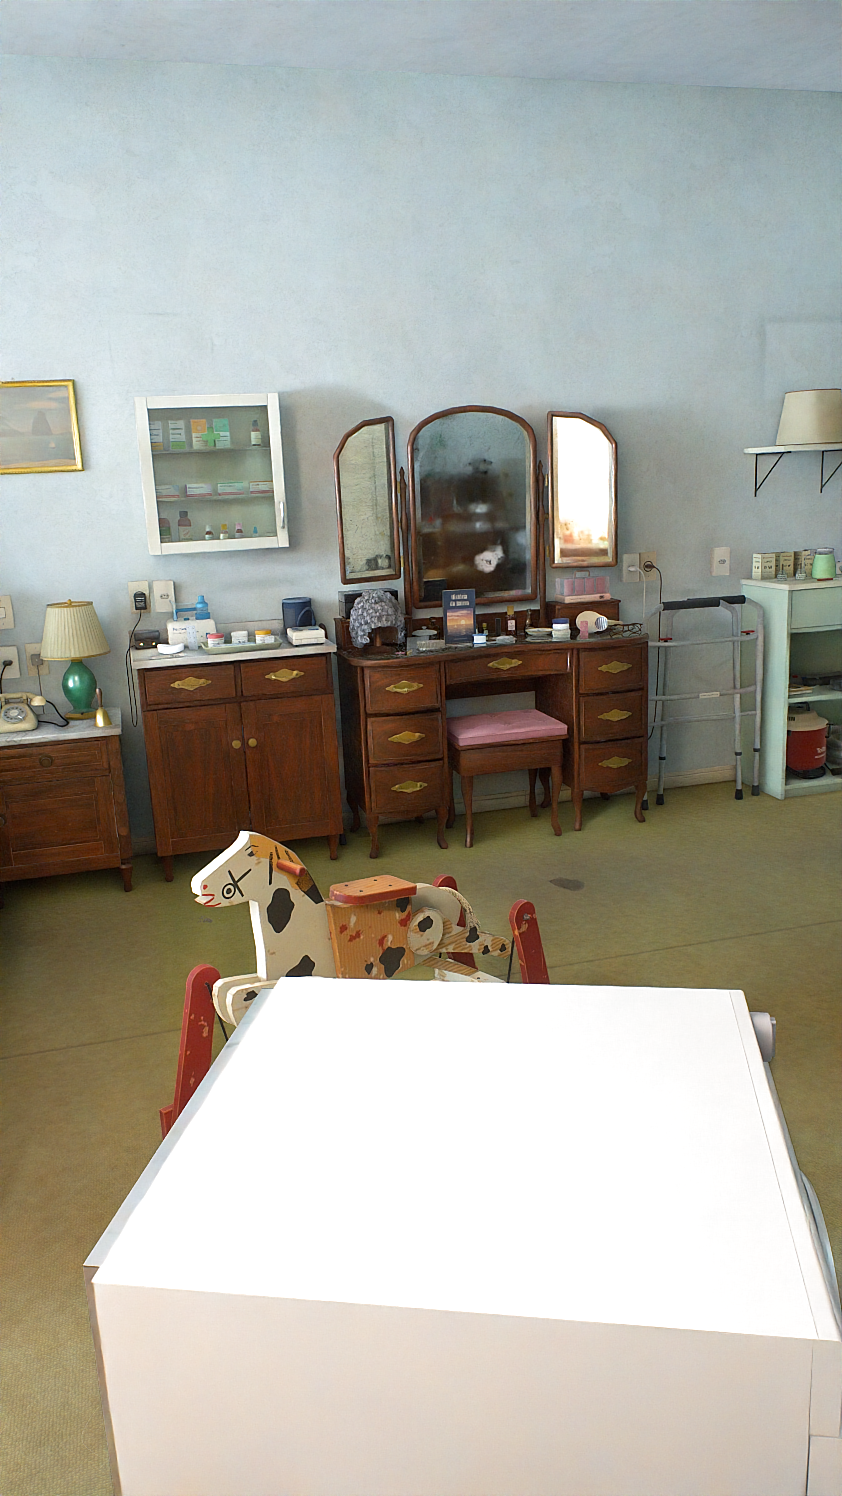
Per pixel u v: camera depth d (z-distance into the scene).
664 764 4.835
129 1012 2.997
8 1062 2.761
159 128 3.774
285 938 2.281
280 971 2.285
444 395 4.229
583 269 4.262
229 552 4.147
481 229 4.129
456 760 4.160
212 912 3.679
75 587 4.031
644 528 4.565
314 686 3.931
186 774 3.878
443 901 2.591
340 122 3.919
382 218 4.028
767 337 4.522
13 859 3.765
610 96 4.145
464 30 3.598
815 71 4.133
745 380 4.538
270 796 3.976
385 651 4.019
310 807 4.024
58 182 3.730
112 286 3.843
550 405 4.346
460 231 4.110
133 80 3.722
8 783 3.706
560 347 4.306
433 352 4.182
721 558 4.648
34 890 3.967
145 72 3.726
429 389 4.209
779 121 4.336
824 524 4.781
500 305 4.209
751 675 4.724
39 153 3.697
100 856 3.842
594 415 4.402
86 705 3.944
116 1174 2.285
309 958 2.333
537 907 3.588
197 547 3.950
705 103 4.244
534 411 4.335
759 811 4.470
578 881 3.798
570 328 4.300
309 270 4.001
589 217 4.224
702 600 4.405
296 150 3.902
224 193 3.872
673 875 3.813
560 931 3.391
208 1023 2.351
